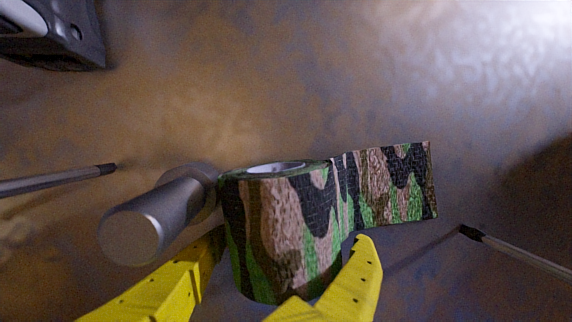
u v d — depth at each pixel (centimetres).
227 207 8.7
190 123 12.2
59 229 12.2
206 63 11.9
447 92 13.3
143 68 11.7
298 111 12.7
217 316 13.6
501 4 13.0
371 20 12.4
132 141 12.0
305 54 12.3
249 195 7.9
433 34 12.8
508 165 14.2
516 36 13.3
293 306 5.2
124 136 12.0
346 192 12.5
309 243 8.1
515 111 13.9
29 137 11.6
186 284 7.8
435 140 13.6
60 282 12.6
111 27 11.3
